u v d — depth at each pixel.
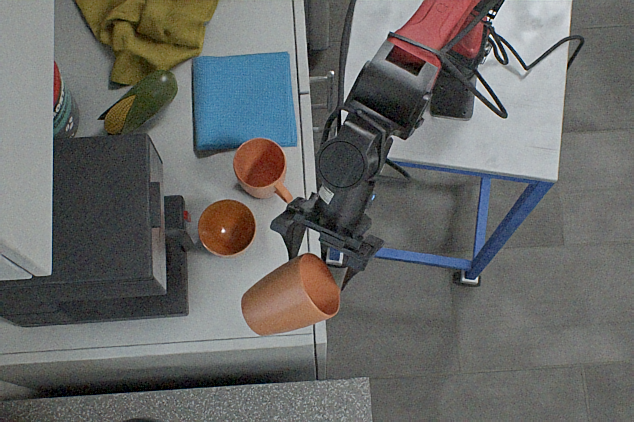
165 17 1.581
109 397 1.581
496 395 2.304
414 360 2.328
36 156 0.912
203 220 1.442
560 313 2.357
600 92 2.513
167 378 1.795
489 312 2.360
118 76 1.545
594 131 2.486
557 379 2.313
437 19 1.025
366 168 0.948
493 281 2.380
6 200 0.812
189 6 1.594
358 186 1.027
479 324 2.352
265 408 1.574
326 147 0.955
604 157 2.465
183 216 1.460
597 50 2.545
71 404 1.578
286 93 1.543
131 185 1.171
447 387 2.310
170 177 1.515
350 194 1.029
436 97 1.512
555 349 2.334
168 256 1.436
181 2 1.595
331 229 1.026
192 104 1.548
